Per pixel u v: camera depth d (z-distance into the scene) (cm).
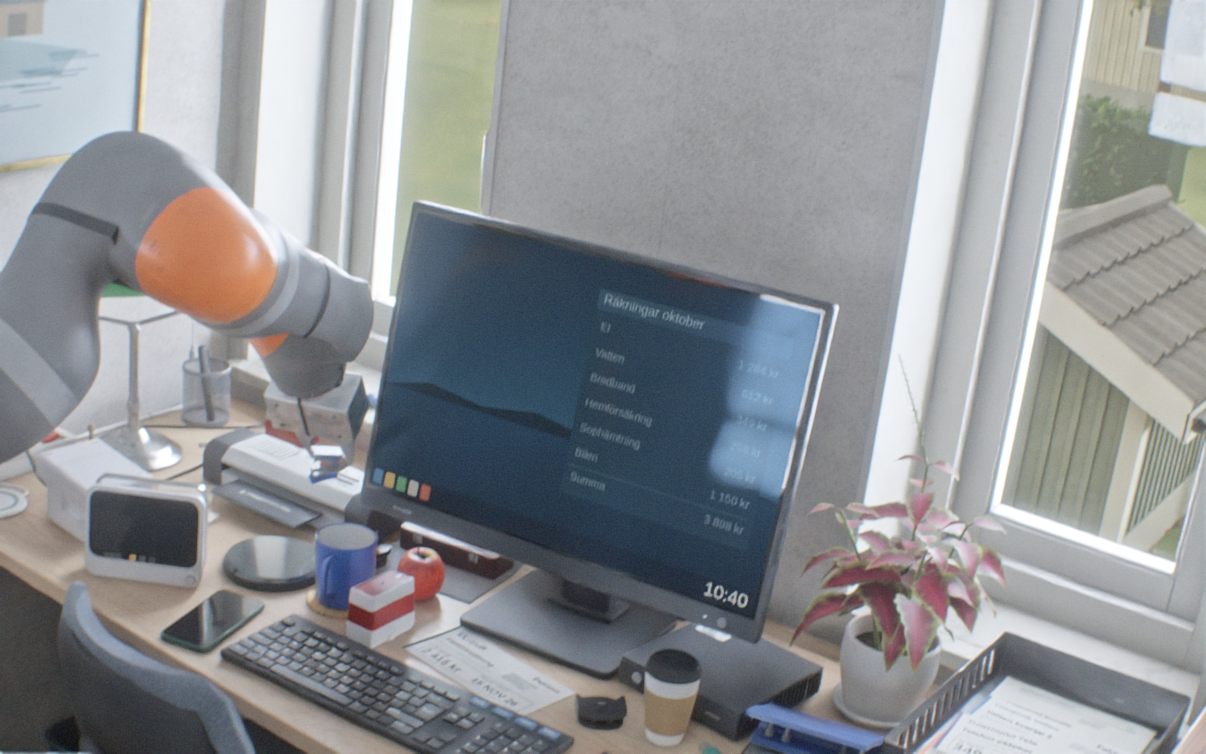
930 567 194.4
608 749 185.3
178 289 144.8
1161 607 207.4
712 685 193.7
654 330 192.3
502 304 201.6
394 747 180.5
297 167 271.8
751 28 204.7
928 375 215.6
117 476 209.3
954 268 211.9
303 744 181.5
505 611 212.1
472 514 205.7
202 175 147.5
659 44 213.4
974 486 220.5
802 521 216.8
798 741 185.5
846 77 198.4
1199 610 201.2
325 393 196.4
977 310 211.3
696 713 192.2
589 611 213.0
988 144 205.1
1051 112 202.0
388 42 266.1
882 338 203.7
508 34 227.7
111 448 227.1
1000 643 195.1
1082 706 188.8
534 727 185.5
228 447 240.2
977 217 208.3
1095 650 206.4
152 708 173.9
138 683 174.7
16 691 258.8
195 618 200.8
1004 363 213.8
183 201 144.2
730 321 187.7
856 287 204.3
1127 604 208.2
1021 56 199.5
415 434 208.9
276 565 214.7
